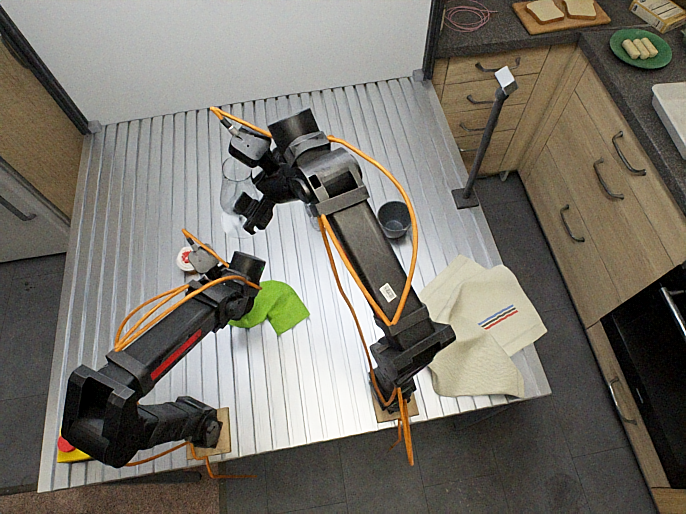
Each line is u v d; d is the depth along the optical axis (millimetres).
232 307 707
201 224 1140
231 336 1002
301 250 1096
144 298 1059
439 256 1077
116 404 504
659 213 1267
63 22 1025
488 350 938
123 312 1031
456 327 968
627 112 1280
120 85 1210
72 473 869
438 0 1131
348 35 1208
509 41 1419
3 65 1237
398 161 1220
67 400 525
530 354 958
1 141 1479
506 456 1660
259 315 1014
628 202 1393
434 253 1081
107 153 1265
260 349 980
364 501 1604
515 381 910
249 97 1335
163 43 1125
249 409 920
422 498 1603
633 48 1348
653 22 1428
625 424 1582
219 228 1133
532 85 1664
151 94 1257
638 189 1338
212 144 1268
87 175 1233
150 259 1096
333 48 1236
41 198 1815
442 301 1015
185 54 1166
